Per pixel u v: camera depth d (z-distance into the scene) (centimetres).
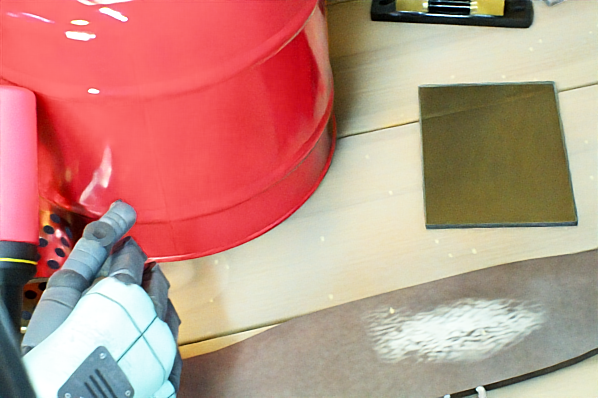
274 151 80.2
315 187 86.7
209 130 75.6
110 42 69.5
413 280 80.8
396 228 84.0
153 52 70.2
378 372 74.4
